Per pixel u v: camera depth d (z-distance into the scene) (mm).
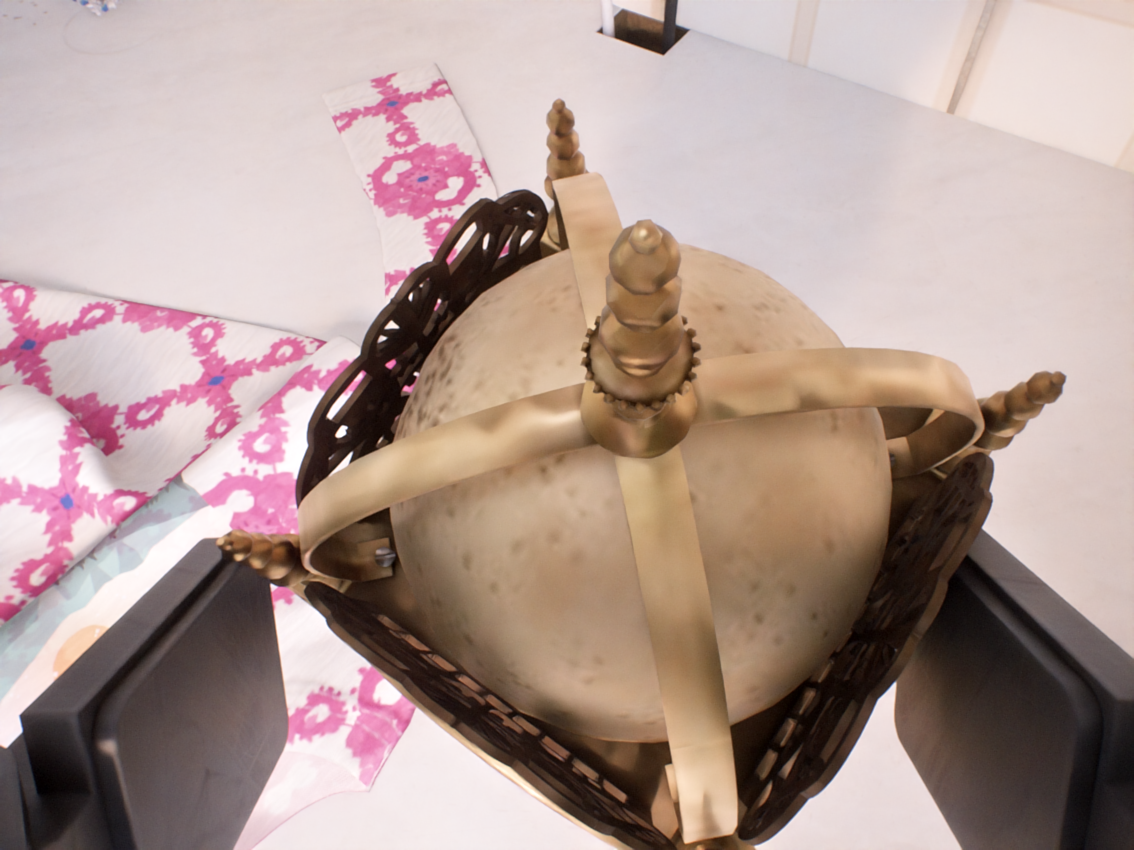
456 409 86
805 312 92
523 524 80
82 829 73
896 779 245
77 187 419
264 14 494
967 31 372
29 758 74
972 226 363
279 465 310
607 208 87
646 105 424
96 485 297
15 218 409
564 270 91
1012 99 381
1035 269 347
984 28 368
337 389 97
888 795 243
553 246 136
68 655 269
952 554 88
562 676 84
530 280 92
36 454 304
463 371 88
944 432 112
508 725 108
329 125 433
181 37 487
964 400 88
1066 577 275
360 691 268
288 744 261
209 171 419
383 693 267
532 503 79
